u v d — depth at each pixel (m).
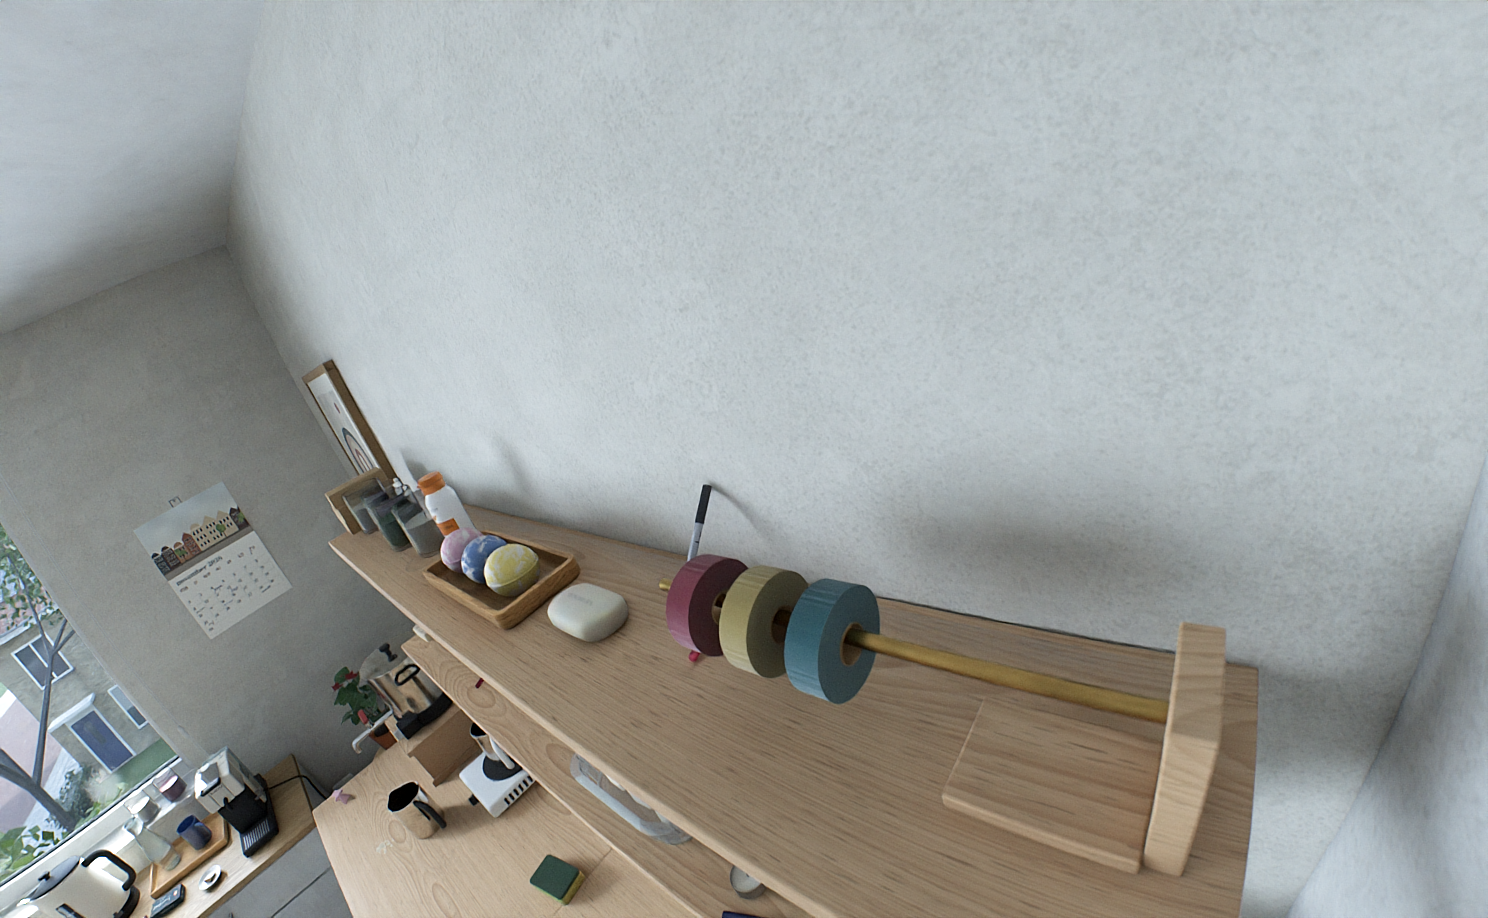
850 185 0.286
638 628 0.495
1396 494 0.189
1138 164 0.203
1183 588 0.277
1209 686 0.177
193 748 1.430
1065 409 0.274
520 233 0.488
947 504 0.350
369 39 0.486
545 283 0.502
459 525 0.779
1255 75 0.162
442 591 0.677
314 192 0.773
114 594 1.291
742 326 0.383
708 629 0.360
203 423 1.484
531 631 0.545
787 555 0.481
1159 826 0.189
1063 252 0.239
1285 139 0.166
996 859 0.235
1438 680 0.178
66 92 0.515
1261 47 0.156
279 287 1.219
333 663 1.778
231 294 1.523
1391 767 0.209
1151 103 0.189
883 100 0.253
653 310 0.430
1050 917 0.204
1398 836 0.184
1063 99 0.208
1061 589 0.327
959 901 0.224
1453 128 0.128
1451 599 0.177
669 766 0.347
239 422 1.562
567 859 1.023
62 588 1.179
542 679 0.469
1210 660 0.185
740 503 0.486
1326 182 0.163
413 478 1.199
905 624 0.395
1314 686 0.248
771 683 0.386
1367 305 0.171
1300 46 0.147
